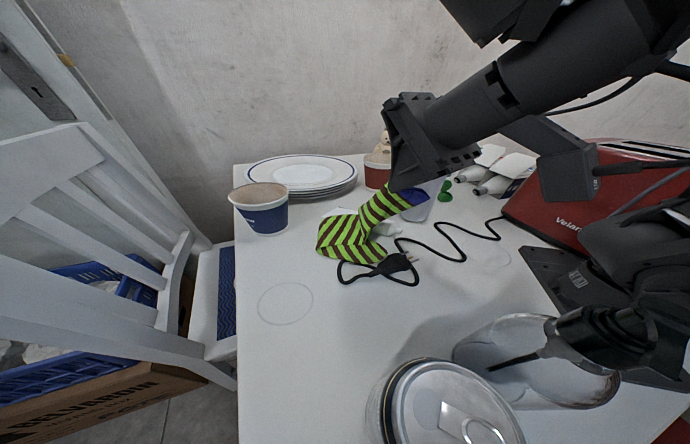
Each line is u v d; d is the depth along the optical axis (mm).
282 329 227
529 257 316
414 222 404
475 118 152
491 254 333
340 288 273
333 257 314
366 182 502
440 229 378
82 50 444
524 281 289
